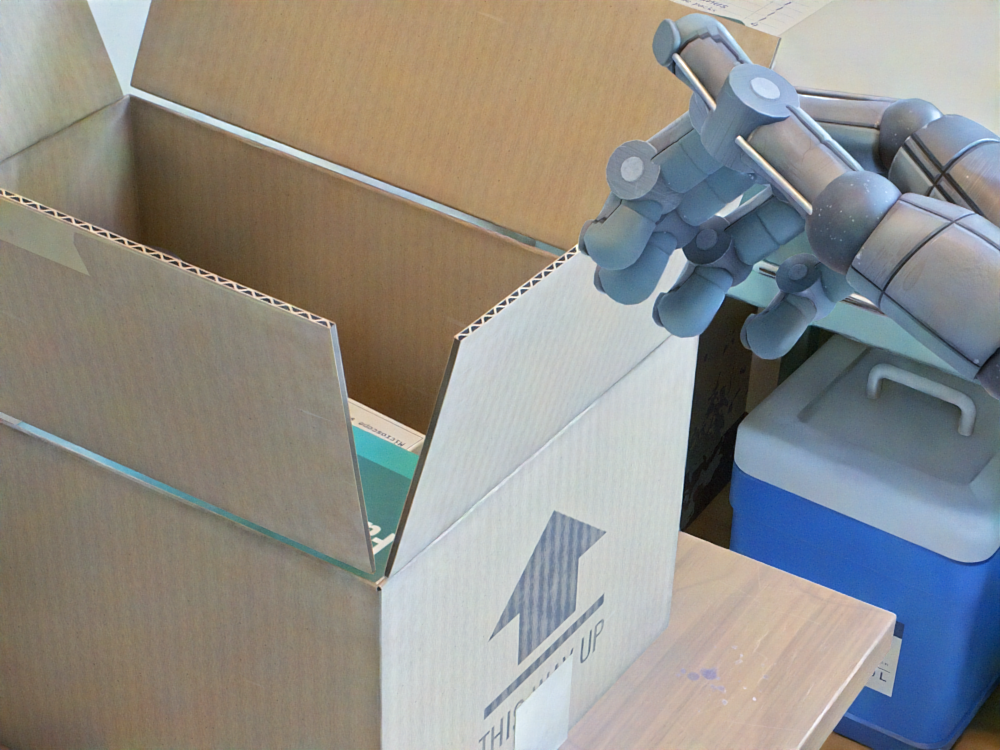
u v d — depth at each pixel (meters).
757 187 1.527
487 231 1.029
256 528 0.893
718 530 2.190
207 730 0.914
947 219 0.546
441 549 0.851
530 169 1.014
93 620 0.910
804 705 1.086
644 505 1.022
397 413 1.120
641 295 0.627
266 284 1.113
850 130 0.572
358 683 0.852
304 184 1.064
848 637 1.131
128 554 0.875
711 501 2.425
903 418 1.878
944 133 0.562
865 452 1.826
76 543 0.887
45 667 0.944
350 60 1.040
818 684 1.099
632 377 0.955
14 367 0.836
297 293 1.107
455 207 1.029
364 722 0.864
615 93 0.996
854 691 1.124
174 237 1.125
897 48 1.646
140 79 1.080
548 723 1.017
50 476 0.870
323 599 0.834
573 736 1.047
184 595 0.872
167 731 0.927
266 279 1.111
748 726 1.069
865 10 1.692
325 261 1.085
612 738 1.050
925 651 1.869
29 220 0.764
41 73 1.038
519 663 0.961
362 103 1.040
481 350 0.761
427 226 1.043
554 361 0.844
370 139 1.040
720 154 0.566
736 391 2.370
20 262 0.784
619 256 0.603
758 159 0.557
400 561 0.820
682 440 1.036
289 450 0.784
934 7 1.713
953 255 0.542
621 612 1.048
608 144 1.000
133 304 0.768
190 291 0.746
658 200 0.603
